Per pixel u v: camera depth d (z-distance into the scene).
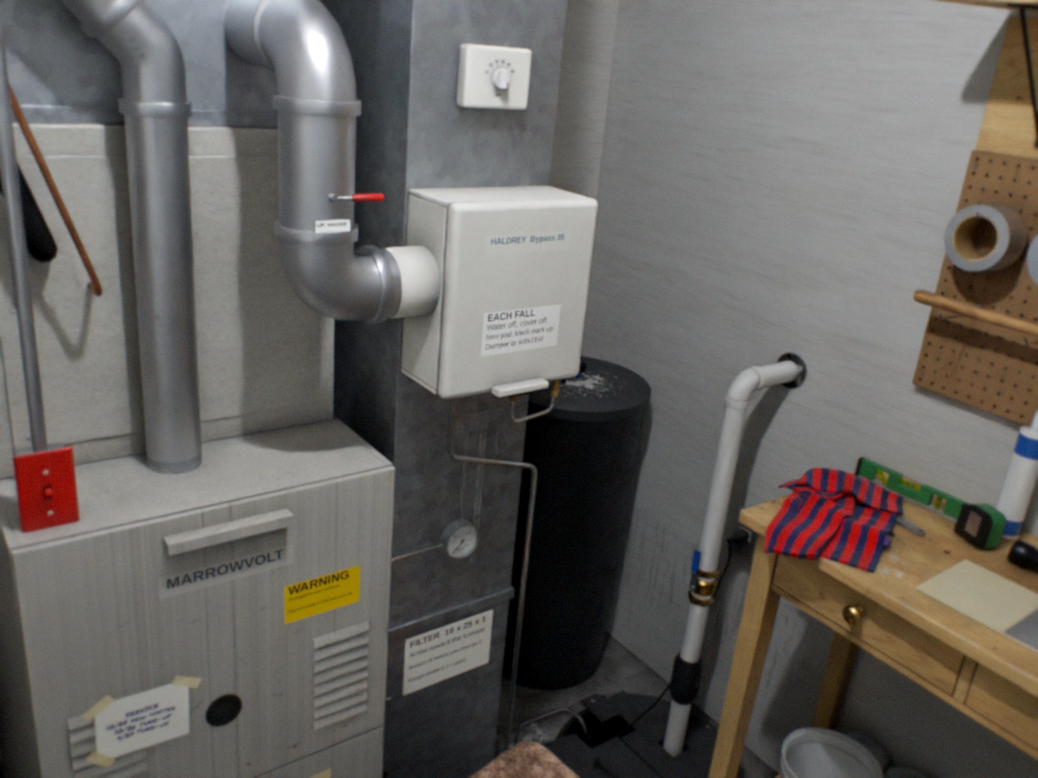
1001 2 1.365
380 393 1.551
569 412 2.181
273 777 1.520
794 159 1.994
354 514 1.435
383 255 1.304
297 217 1.205
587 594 2.417
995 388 1.684
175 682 1.335
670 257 2.340
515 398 1.583
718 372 2.263
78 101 1.220
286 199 1.206
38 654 1.204
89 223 1.257
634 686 2.554
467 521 1.684
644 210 2.392
